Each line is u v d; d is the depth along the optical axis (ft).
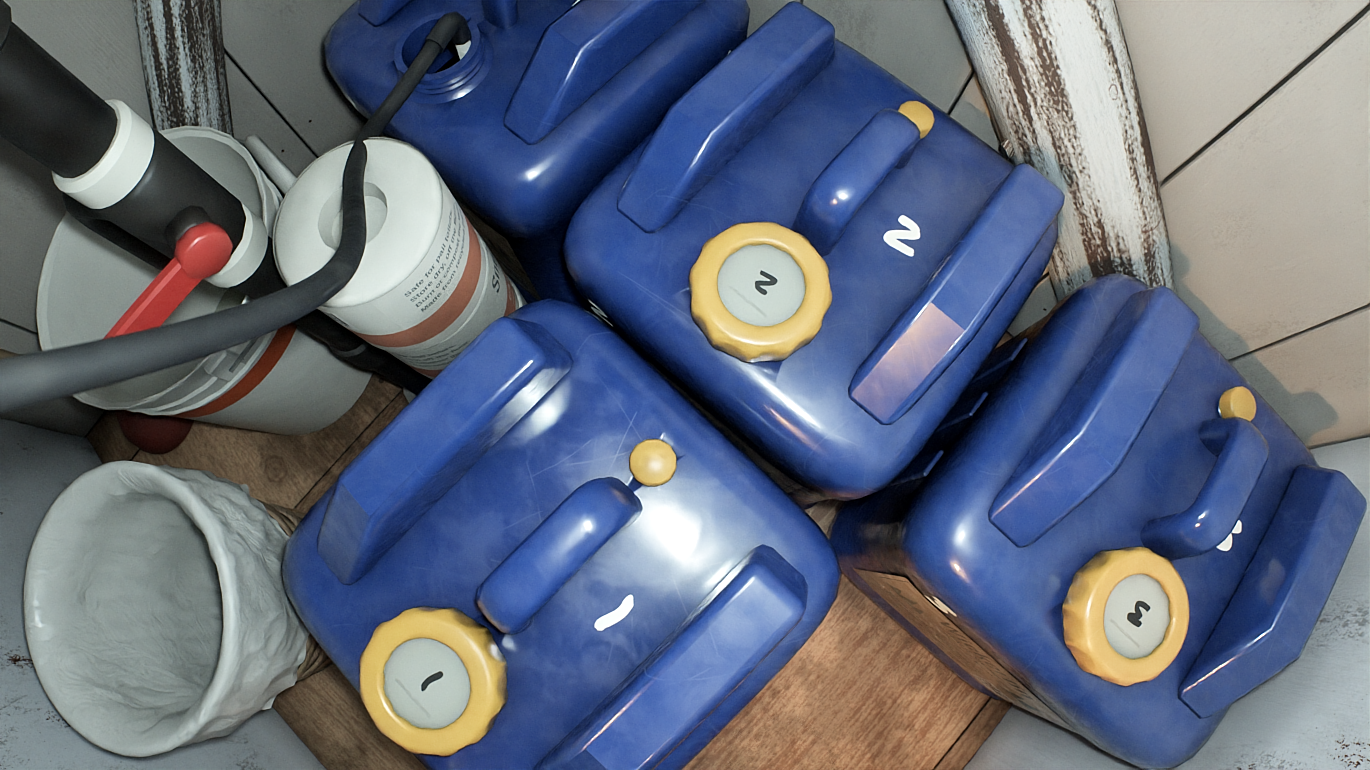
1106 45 1.267
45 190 1.652
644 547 1.286
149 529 1.508
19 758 1.083
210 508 1.285
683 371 1.461
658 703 1.051
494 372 1.200
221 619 1.797
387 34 1.620
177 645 1.560
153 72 1.711
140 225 0.934
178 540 1.638
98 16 1.466
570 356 1.362
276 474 2.382
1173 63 1.229
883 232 1.469
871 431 1.350
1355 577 1.181
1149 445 1.342
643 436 1.344
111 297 1.851
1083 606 1.164
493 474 1.319
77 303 1.700
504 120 1.529
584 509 1.133
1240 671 1.111
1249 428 1.183
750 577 1.113
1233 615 1.189
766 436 1.409
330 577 1.255
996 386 1.586
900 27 1.776
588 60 1.426
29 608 1.162
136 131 0.847
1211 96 1.211
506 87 1.566
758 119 1.448
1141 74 1.315
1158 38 1.214
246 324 0.607
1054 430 1.270
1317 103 1.019
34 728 1.185
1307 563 1.102
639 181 1.430
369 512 1.129
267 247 1.276
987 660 1.568
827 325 1.409
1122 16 1.242
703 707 1.052
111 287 1.852
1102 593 1.160
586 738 1.037
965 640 1.577
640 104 1.601
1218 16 1.067
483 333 1.226
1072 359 1.401
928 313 1.252
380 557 1.244
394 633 1.134
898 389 1.315
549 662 1.222
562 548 1.111
